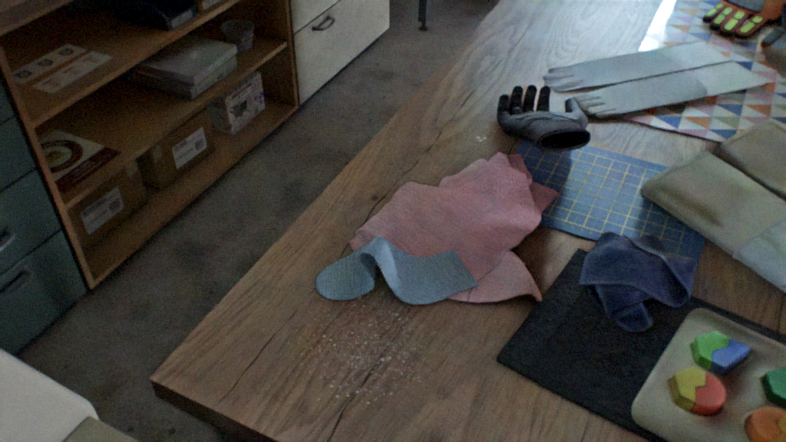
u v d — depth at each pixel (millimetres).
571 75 1304
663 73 1299
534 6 1544
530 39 1423
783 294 887
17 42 1977
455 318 856
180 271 2157
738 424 719
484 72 1320
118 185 2129
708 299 880
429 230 948
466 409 758
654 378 762
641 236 965
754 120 1188
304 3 2558
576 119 1077
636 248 918
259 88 2633
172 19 2013
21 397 535
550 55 1371
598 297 868
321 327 845
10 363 518
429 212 953
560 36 1433
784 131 1114
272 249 950
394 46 3289
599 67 1324
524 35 1436
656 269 873
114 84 2312
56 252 1843
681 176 1014
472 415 752
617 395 766
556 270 919
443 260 923
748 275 912
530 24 1475
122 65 1875
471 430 738
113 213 2144
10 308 1762
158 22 2023
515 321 853
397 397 769
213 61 2277
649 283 859
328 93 2964
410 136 1157
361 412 755
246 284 900
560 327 840
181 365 802
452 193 969
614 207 1013
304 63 2684
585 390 771
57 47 1954
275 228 2309
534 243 959
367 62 3171
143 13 2025
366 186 1055
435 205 955
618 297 840
